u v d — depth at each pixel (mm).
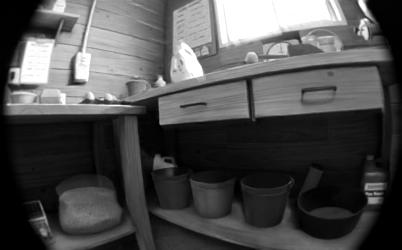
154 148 1509
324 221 483
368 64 332
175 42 1555
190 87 693
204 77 651
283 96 499
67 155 897
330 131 860
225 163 1293
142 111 797
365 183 563
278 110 510
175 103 760
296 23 1001
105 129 1152
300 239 546
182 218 887
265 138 1116
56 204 765
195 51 1418
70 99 937
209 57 1355
